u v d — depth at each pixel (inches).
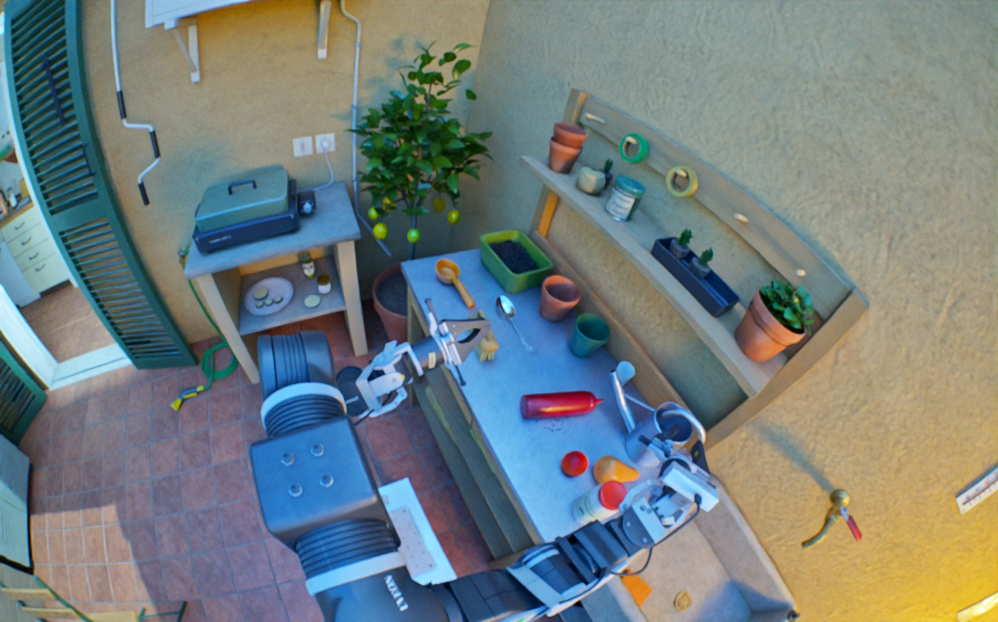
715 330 21.88
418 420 62.92
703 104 22.97
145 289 39.77
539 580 13.25
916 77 6.69
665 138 26.75
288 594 36.23
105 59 16.17
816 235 18.16
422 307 37.15
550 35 35.01
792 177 18.59
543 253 42.45
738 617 23.43
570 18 31.27
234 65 31.73
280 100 40.09
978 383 6.90
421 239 75.92
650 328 35.52
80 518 24.73
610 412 32.67
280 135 44.24
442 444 52.97
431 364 23.31
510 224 55.32
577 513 24.34
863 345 16.06
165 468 41.28
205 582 31.77
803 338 20.73
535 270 39.79
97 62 15.34
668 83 25.01
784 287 18.66
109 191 26.33
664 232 30.31
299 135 46.10
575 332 34.83
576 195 31.17
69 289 54.23
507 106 47.43
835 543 17.28
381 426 60.41
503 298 39.42
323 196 52.07
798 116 16.34
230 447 49.13
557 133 31.26
